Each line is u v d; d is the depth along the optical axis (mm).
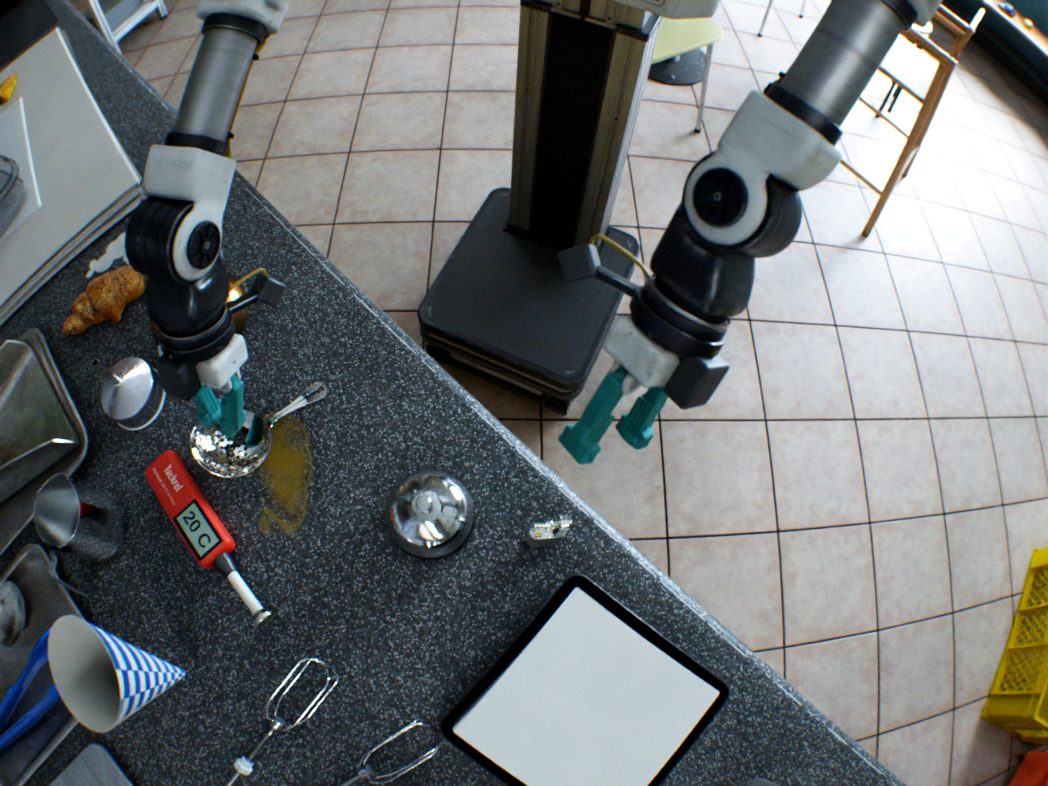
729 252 347
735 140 326
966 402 1618
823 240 1814
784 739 493
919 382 1635
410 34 2122
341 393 612
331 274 665
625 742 456
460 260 1416
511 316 1366
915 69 1428
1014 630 1318
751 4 2378
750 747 491
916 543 1442
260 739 476
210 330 446
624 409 1561
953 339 1705
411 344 639
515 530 568
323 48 2087
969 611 1361
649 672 480
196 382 465
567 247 1421
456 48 2088
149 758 452
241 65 377
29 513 513
